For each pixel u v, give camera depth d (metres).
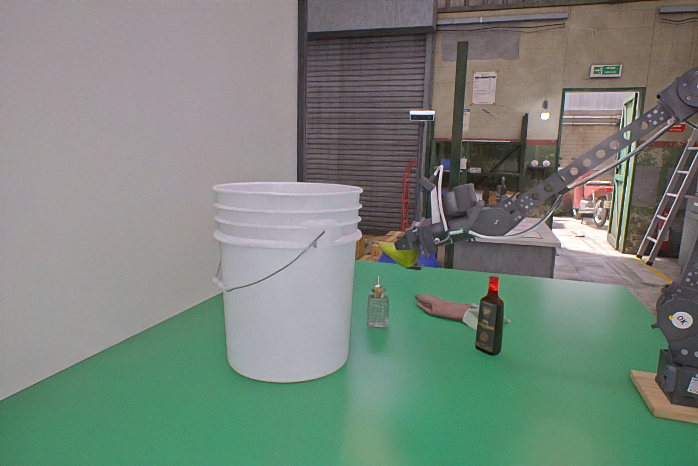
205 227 1.355
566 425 0.781
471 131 6.436
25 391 0.847
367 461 0.678
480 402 0.848
